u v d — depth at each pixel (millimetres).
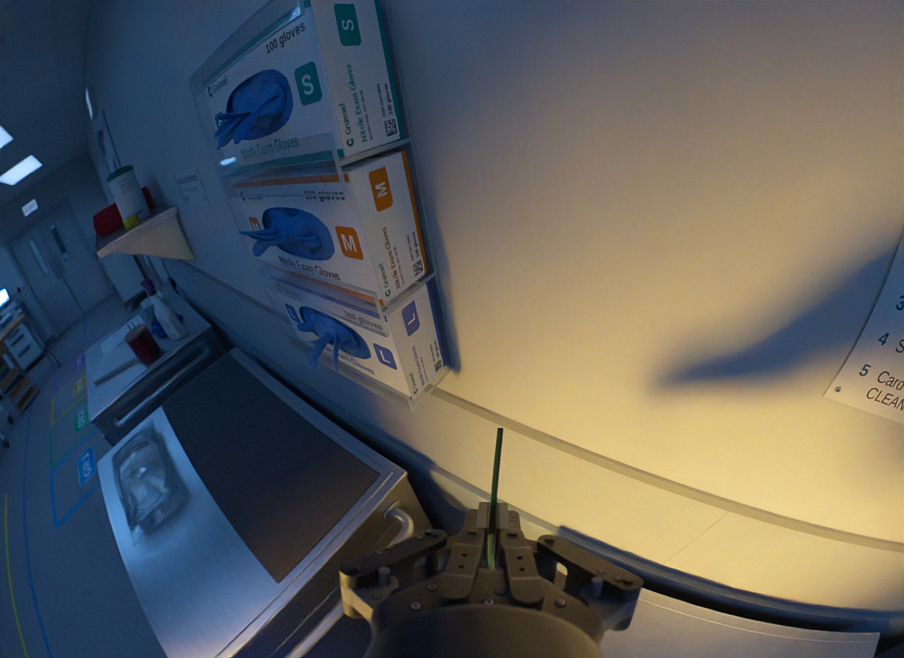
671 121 160
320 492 621
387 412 682
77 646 606
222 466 682
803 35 77
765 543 271
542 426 406
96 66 925
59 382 2811
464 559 124
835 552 194
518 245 283
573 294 277
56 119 1628
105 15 558
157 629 351
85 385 2677
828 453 179
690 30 120
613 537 467
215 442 743
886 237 95
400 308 336
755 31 96
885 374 120
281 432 756
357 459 678
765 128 126
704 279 201
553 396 364
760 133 129
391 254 304
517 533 153
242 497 615
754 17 91
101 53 769
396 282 319
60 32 624
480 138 244
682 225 192
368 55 215
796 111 107
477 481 628
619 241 227
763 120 124
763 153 134
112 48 641
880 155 78
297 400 843
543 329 319
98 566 1126
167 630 354
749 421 227
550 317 306
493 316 349
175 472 670
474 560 124
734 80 122
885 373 120
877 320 117
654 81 152
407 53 229
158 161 796
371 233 278
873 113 69
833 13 53
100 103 1175
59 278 3930
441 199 301
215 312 1324
